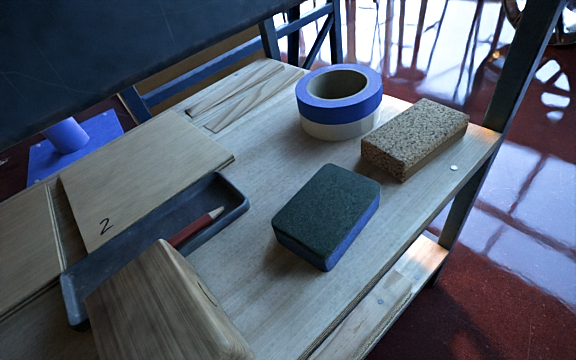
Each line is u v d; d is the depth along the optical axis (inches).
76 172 16.44
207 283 10.43
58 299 11.20
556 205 27.85
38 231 13.53
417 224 10.39
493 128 12.89
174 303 7.60
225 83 21.66
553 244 25.37
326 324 8.68
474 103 40.99
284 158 14.37
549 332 21.04
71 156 52.40
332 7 31.80
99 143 53.64
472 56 49.81
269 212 12.17
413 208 10.89
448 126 11.97
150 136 17.55
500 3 62.69
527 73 10.72
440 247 20.51
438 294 24.51
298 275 9.96
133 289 8.20
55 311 10.84
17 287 11.41
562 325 21.16
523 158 32.57
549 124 35.34
